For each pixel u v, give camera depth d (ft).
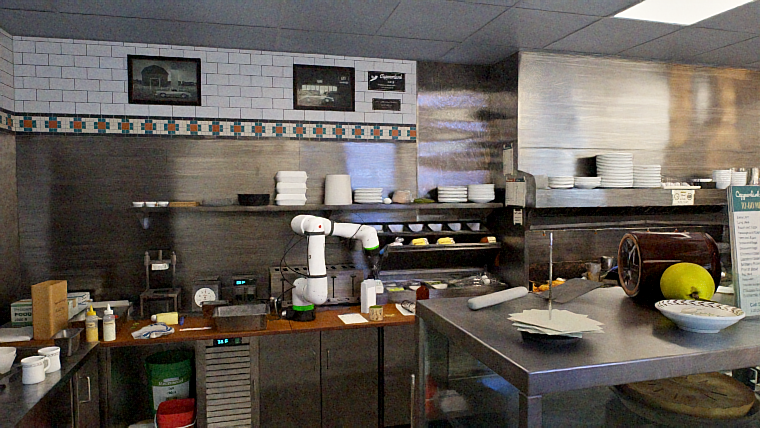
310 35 10.648
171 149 11.306
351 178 12.401
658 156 13.001
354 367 9.771
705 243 2.962
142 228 11.217
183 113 11.338
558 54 12.045
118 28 10.077
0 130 9.858
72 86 10.736
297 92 11.951
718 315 2.462
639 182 12.043
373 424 9.921
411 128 12.746
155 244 11.301
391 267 12.406
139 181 11.160
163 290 10.768
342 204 11.488
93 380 8.154
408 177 12.781
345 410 9.760
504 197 12.611
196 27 10.071
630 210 12.725
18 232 10.573
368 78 12.386
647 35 10.689
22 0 8.539
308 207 11.139
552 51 11.923
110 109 10.946
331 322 9.815
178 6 8.921
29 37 10.485
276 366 9.379
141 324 9.697
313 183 12.165
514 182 12.095
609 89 12.532
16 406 5.780
